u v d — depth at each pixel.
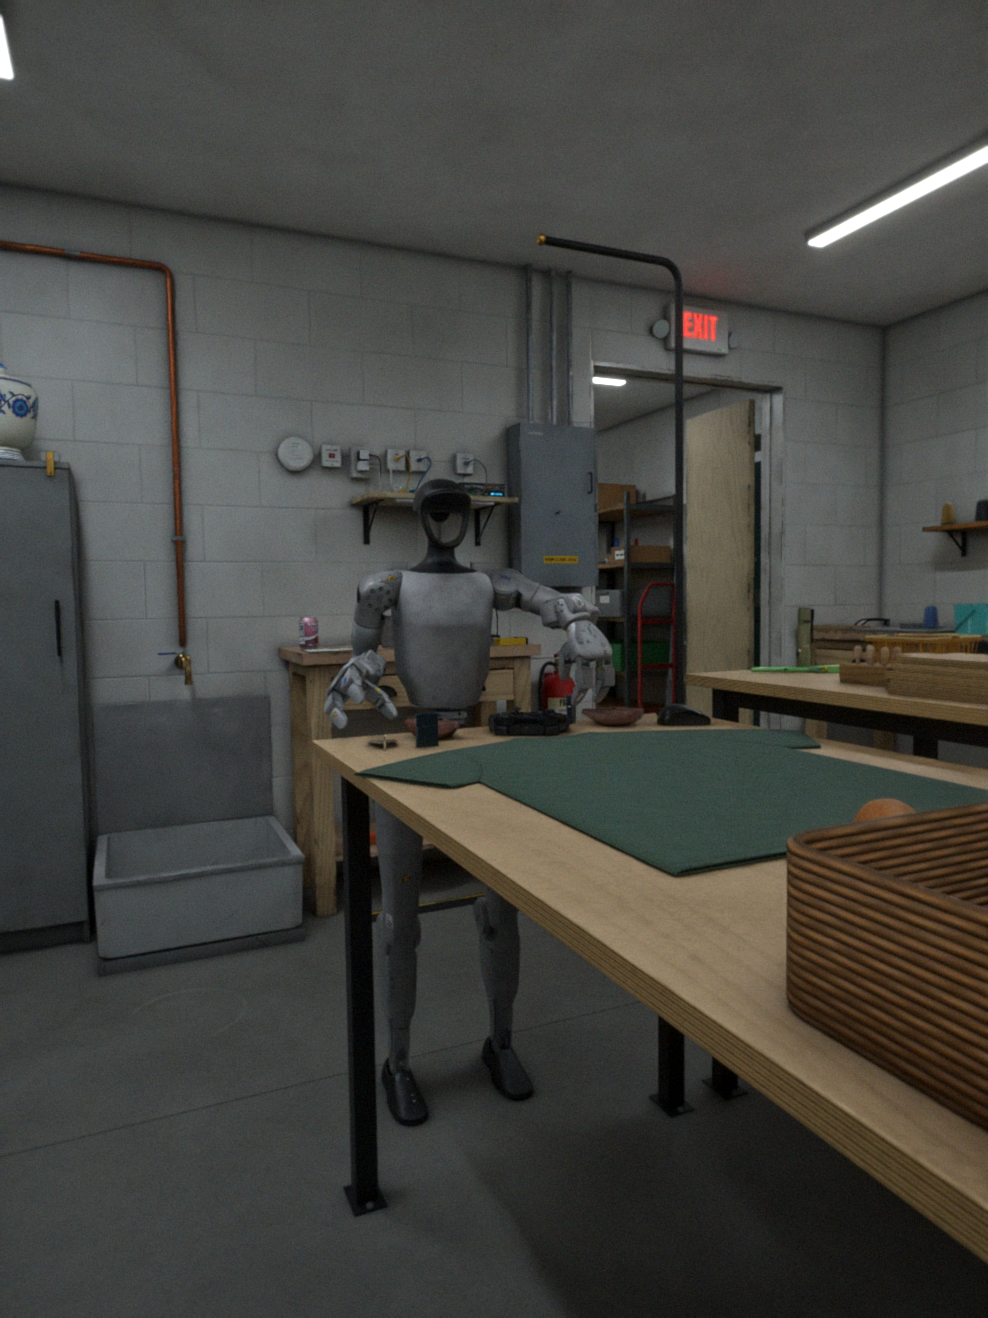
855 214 2.993
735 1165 1.580
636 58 2.158
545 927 0.675
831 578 4.283
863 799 0.978
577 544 3.532
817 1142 1.643
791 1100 0.428
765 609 4.253
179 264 2.975
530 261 3.437
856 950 0.437
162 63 2.150
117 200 2.871
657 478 6.209
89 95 2.280
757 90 2.301
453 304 3.394
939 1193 0.350
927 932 0.397
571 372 3.568
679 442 1.683
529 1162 1.597
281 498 3.157
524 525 3.429
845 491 4.293
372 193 2.848
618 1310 1.261
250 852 3.131
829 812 0.921
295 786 3.129
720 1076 1.813
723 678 1.694
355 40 2.073
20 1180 1.567
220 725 3.102
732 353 3.965
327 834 2.863
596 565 3.575
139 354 2.937
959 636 1.562
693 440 4.745
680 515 1.692
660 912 0.646
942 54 2.159
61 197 2.818
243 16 1.983
